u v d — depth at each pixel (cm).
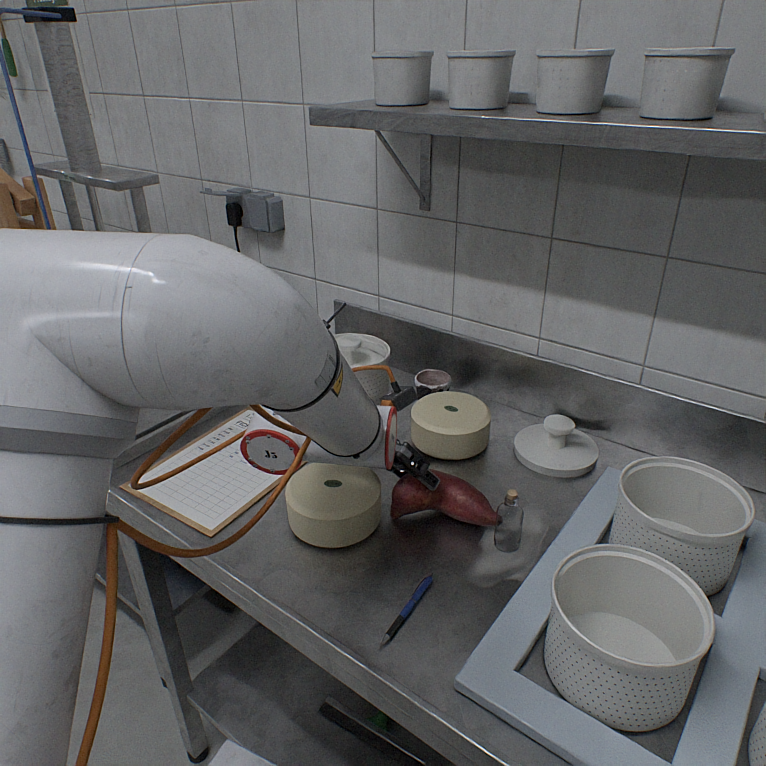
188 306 35.3
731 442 102.5
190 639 177.7
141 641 177.3
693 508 92.9
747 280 93.5
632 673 62.7
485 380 129.2
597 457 109.4
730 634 75.9
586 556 75.7
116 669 169.4
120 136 179.3
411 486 94.1
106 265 36.0
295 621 77.6
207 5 138.7
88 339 35.6
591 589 78.8
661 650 75.6
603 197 101.8
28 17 118.3
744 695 68.8
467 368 130.9
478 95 92.5
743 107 85.4
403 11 110.5
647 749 65.7
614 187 100.1
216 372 36.7
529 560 89.9
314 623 80.7
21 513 36.0
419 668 74.6
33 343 36.1
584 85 83.5
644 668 61.4
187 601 162.4
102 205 200.6
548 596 81.5
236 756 63.6
